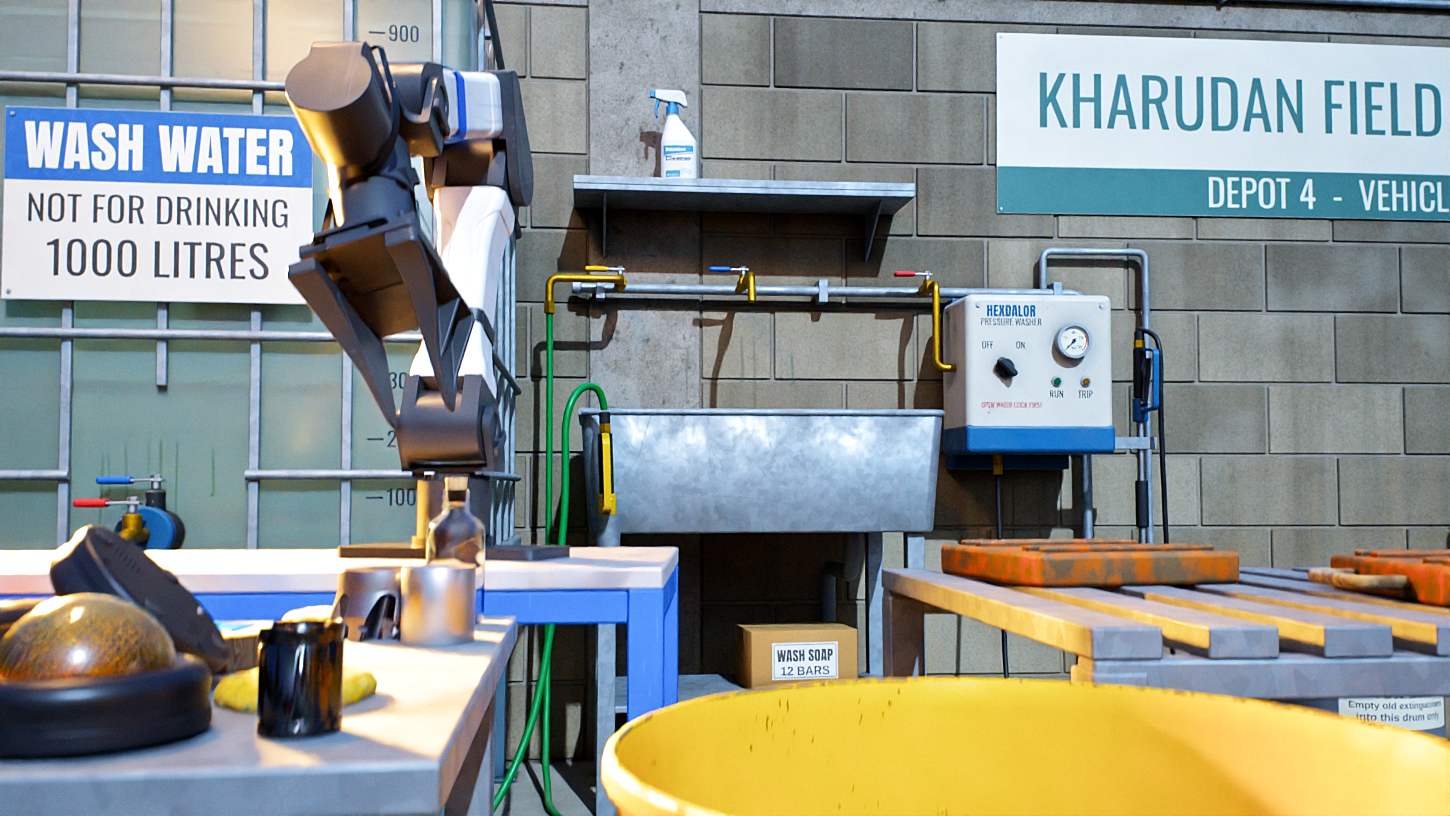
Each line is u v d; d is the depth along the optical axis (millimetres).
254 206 2022
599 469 2676
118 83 2017
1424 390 3631
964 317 3201
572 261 3381
